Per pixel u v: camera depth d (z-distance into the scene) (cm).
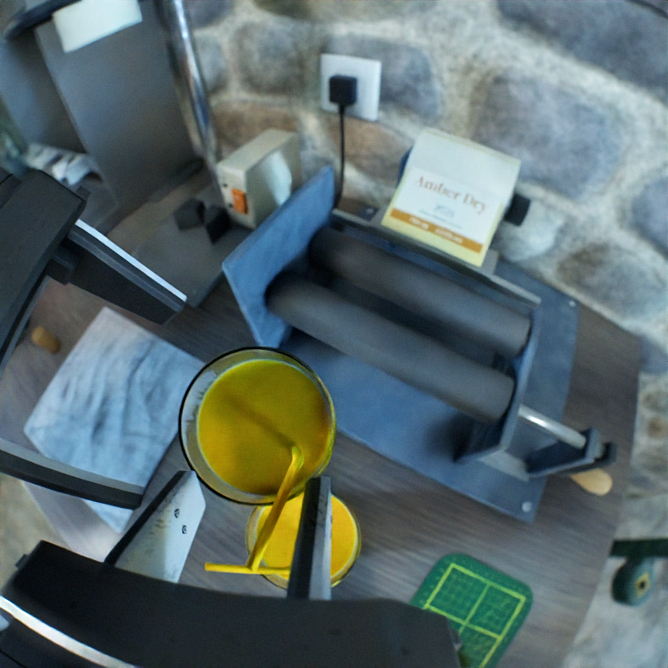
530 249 42.7
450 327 28.9
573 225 36.3
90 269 11.0
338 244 30.7
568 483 29.6
